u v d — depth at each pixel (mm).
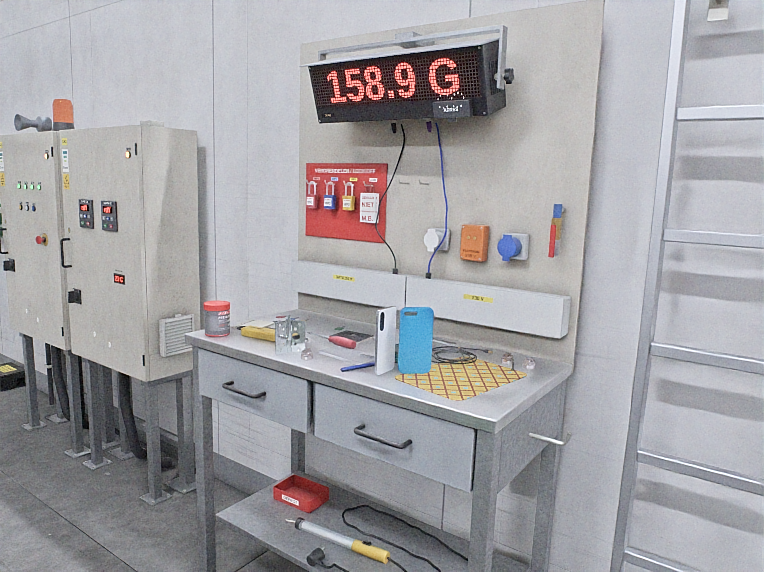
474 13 1652
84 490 2493
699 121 1264
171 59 2477
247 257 2337
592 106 1424
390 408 1304
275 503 1909
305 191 2014
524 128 1532
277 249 2232
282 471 2367
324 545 1693
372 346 1640
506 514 1784
